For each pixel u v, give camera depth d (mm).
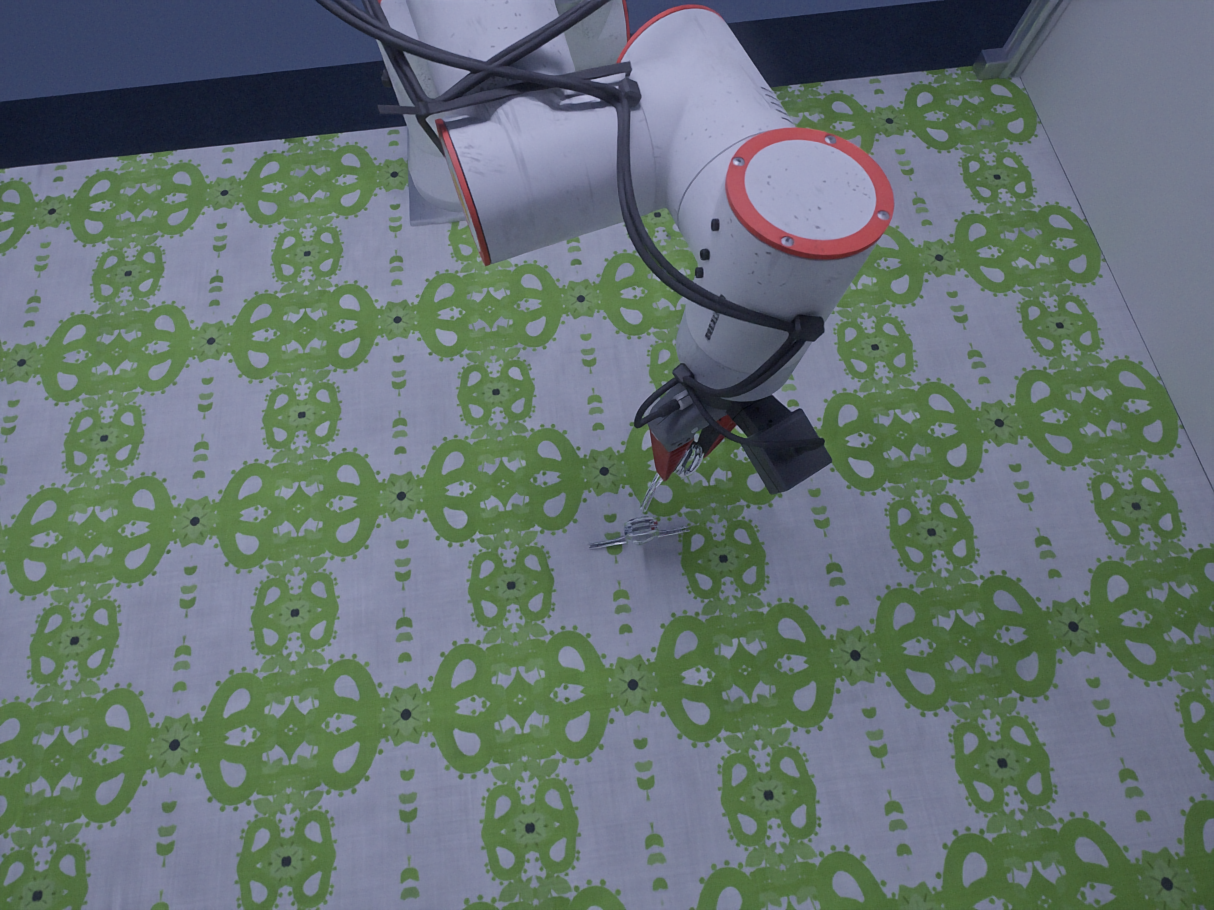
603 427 731
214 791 610
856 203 299
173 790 611
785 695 632
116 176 863
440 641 654
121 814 605
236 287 801
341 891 581
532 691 637
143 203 847
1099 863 580
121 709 636
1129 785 601
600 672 642
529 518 696
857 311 777
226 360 767
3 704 639
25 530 699
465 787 609
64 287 805
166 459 725
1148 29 705
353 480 713
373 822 600
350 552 686
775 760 613
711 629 654
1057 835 588
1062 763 608
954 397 737
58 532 698
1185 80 672
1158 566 669
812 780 606
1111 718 621
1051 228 813
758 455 424
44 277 810
